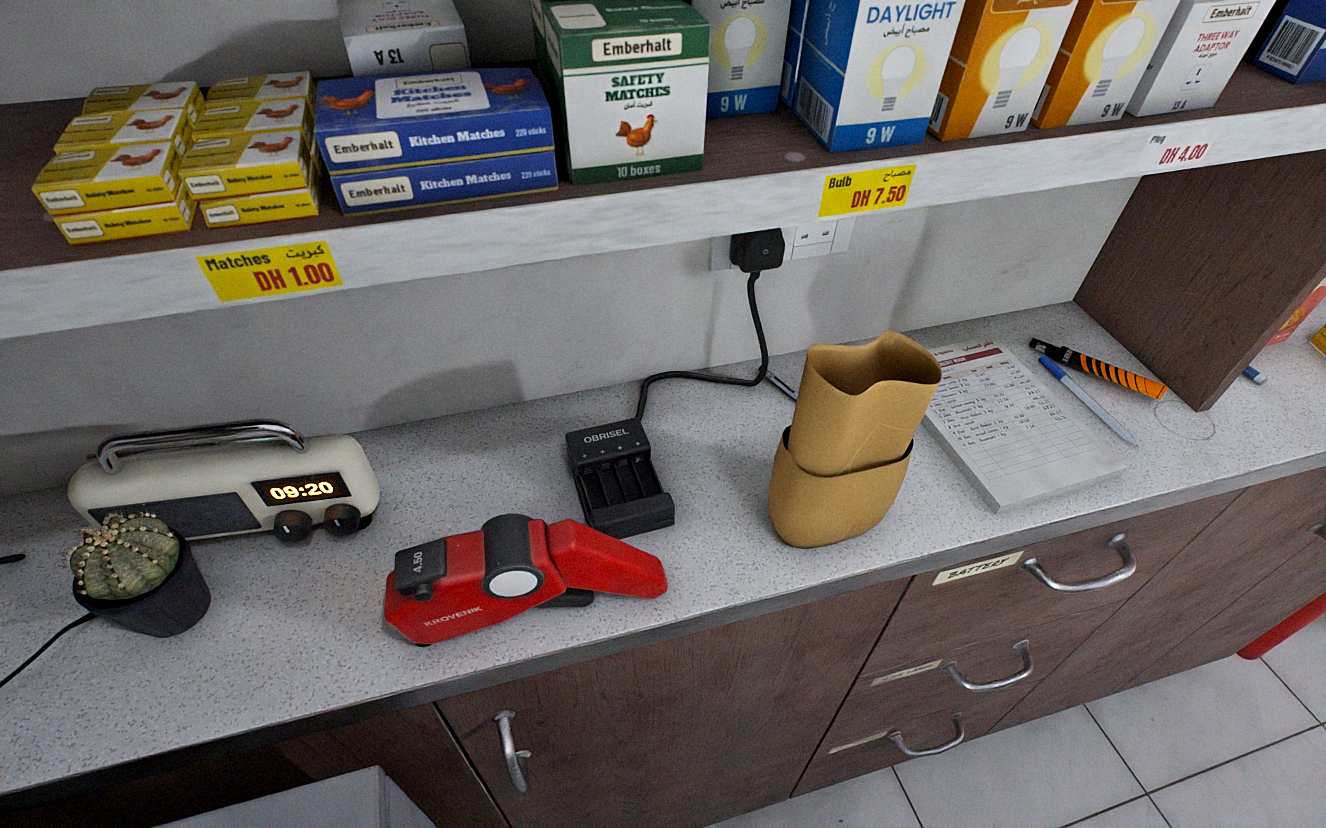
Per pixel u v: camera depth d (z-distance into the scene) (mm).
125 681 522
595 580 529
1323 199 583
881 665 812
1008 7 363
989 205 708
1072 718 1411
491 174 351
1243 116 441
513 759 599
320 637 548
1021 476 652
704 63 343
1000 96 402
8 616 556
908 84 381
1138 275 765
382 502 637
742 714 801
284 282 343
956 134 413
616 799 913
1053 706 1279
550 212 356
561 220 361
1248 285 655
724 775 978
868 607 669
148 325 554
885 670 832
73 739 494
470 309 627
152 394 600
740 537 618
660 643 596
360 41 368
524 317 649
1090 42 393
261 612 562
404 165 336
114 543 483
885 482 555
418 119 324
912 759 1353
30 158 381
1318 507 841
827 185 390
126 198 316
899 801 1302
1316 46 467
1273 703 1439
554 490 649
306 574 586
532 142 345
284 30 438
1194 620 1093
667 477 662
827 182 389
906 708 990
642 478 645
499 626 557
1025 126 424
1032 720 1321
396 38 372
